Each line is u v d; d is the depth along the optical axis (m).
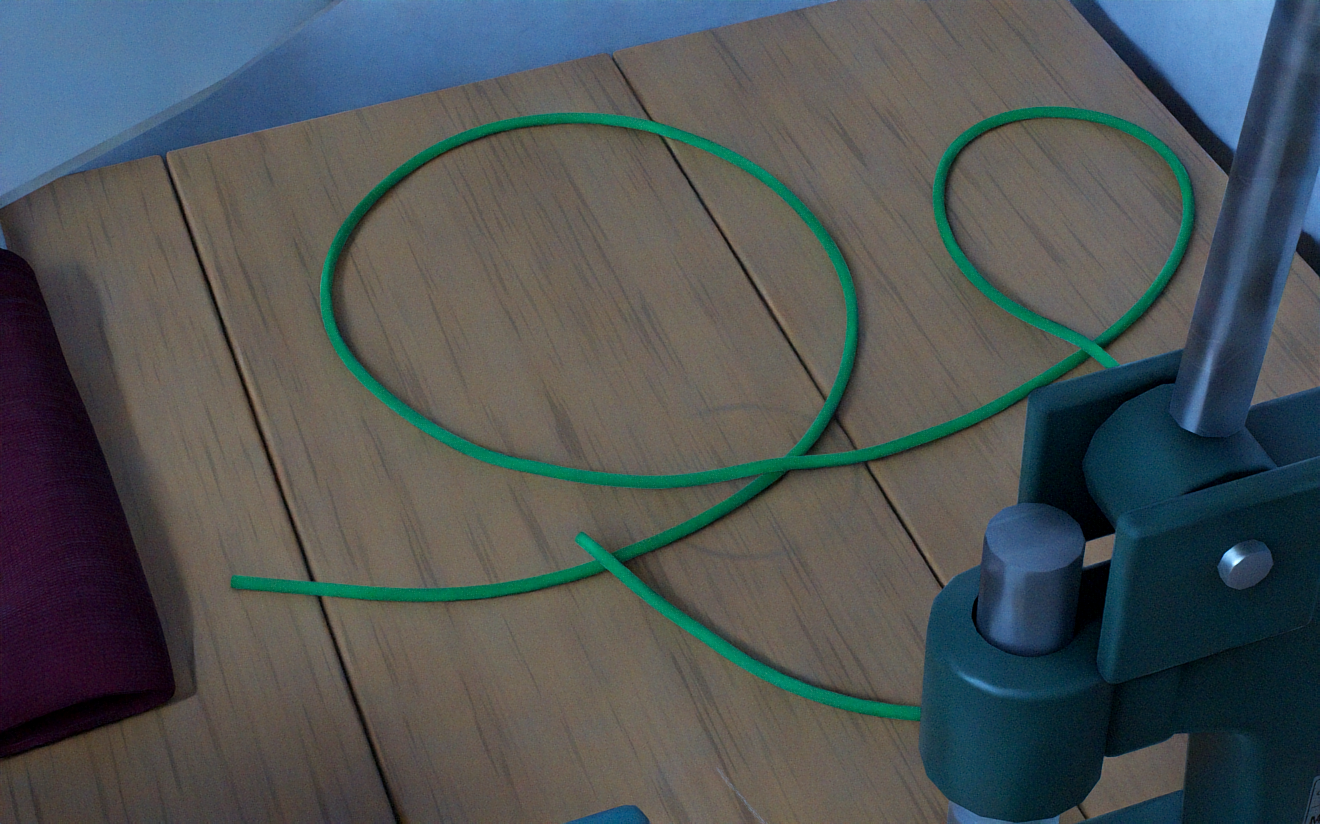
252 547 0.618
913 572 0.603
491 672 0.583
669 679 0.579
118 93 0.117
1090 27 0.781
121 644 0.575
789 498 0.624
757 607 0.596
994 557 0.400
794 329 0.674
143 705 0.576
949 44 0.776
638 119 0.744
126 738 0.572
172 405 0.659
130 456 0.644
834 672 0.579
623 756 0.562
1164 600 0.394
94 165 0.778
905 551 0.608
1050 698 0.405
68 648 0.570
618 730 0.568
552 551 0.613
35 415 0.631
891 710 0.564
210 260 0.705
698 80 0.766
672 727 0.568
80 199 0.730
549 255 0.702
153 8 0.116
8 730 0.564
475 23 0.792
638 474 0.632
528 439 0.644
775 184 0.718
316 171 0.736
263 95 0.783
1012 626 0.406
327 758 0.565
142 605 0.589
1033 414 0.405
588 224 0.712
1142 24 0.792
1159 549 0.384
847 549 0.610
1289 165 0.356
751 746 0.563
